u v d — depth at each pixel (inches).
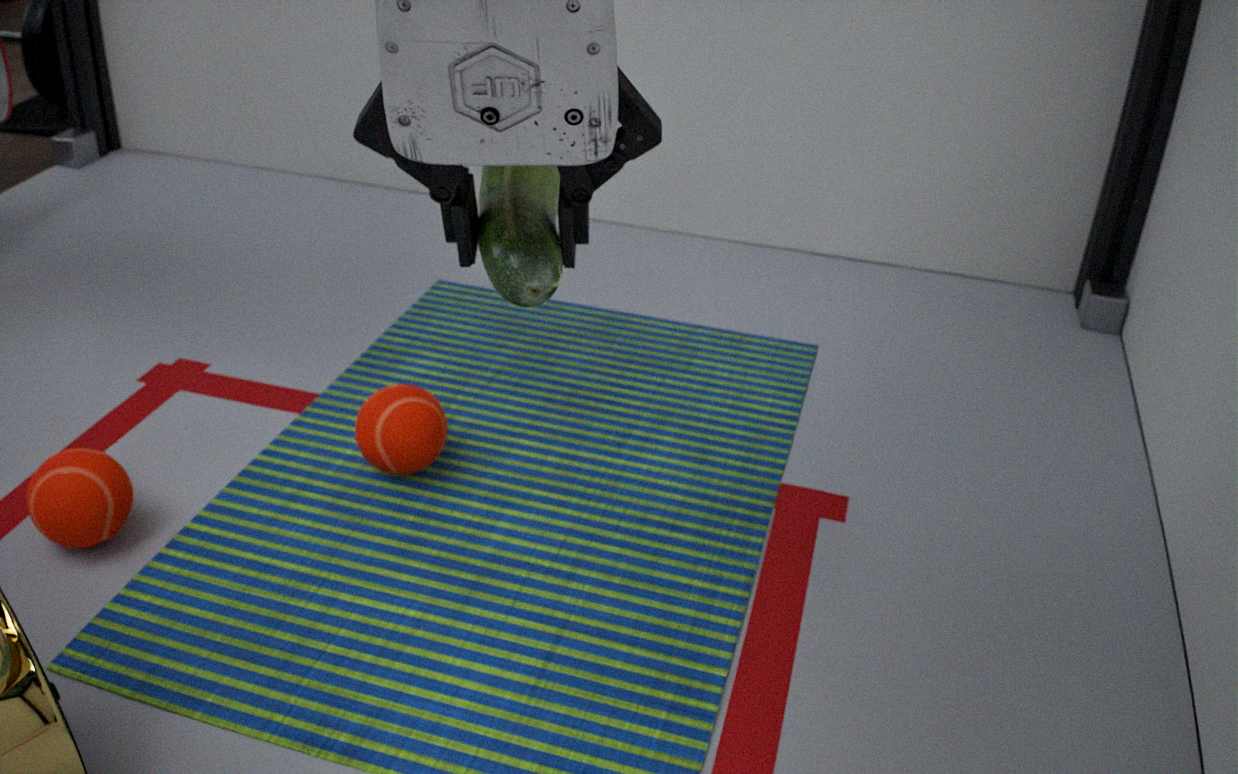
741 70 41.98
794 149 42.92
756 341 37.99
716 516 29.38
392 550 27.68
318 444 31.58
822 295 41.49
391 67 17.56
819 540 28.78
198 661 24.16
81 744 22.01
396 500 29.45
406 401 29.30
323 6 45.74
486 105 17.98
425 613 25.77
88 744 22.03
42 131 113.63
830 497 30.41
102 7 48.88
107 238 43.45
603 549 28.01
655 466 31.27
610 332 38.15
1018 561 28.35
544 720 23.14
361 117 19.28
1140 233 39.07
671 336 38.07
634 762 22.28
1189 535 27.22
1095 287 39.76
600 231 45.98
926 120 40.89
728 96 42.63
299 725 22.75
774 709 23.72
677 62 42.55
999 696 24.27
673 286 41.68
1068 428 34.01
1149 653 25.51
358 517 28.77
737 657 25.02
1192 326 30.47
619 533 28.59
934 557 28.37
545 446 31.92
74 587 26.08
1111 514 30.23
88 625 24.92
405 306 39.38
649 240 45.37
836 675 24.66
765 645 25.38
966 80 39.75
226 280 40.60
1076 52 38.12
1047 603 26.98
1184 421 29.62
